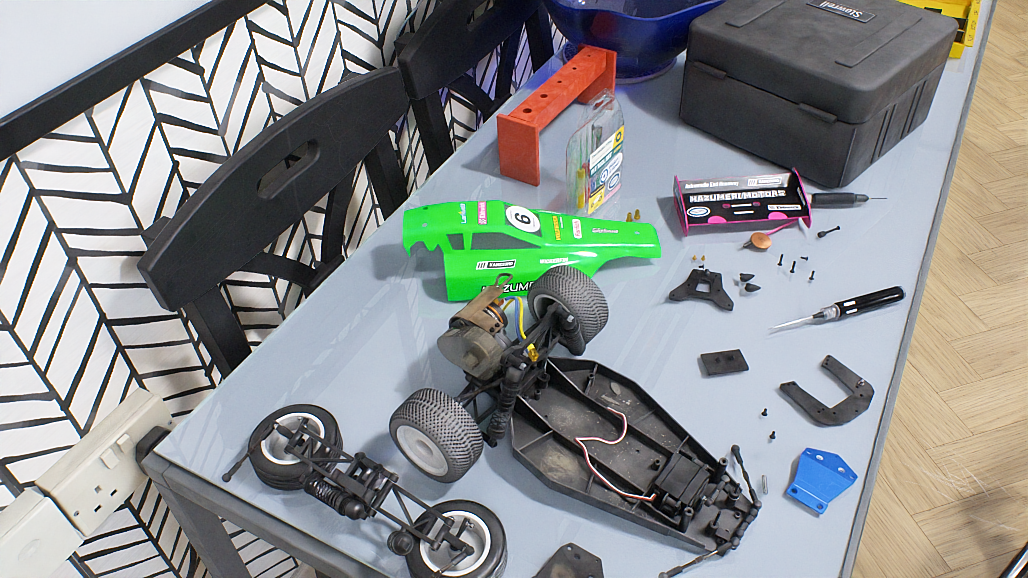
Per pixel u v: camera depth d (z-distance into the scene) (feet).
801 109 3.332
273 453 2.555
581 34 3.833
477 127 4.813
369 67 3.715
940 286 6.419
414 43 3.526
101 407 2.919
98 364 2.850
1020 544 4.812
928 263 3.137
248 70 3.061
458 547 2.186
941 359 5.874
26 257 2.483
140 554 3.333
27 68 2.267
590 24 3.736
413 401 2.376
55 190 2.502
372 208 4.082
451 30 3.738
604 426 2.550
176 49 2.660
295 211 3.109
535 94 3.549
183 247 2.656
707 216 3.277
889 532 4.905
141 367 3.032
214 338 2.892
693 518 2.334
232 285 3.338
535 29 4.461
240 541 3.933
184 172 2.934
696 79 3.691
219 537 2.960
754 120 3.566
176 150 2.872
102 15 2.420
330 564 2.333
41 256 2.527
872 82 3.145
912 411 5.550
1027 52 9.048
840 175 3.400
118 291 2.832
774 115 3.474
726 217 3.267
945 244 6.779
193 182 2.986
